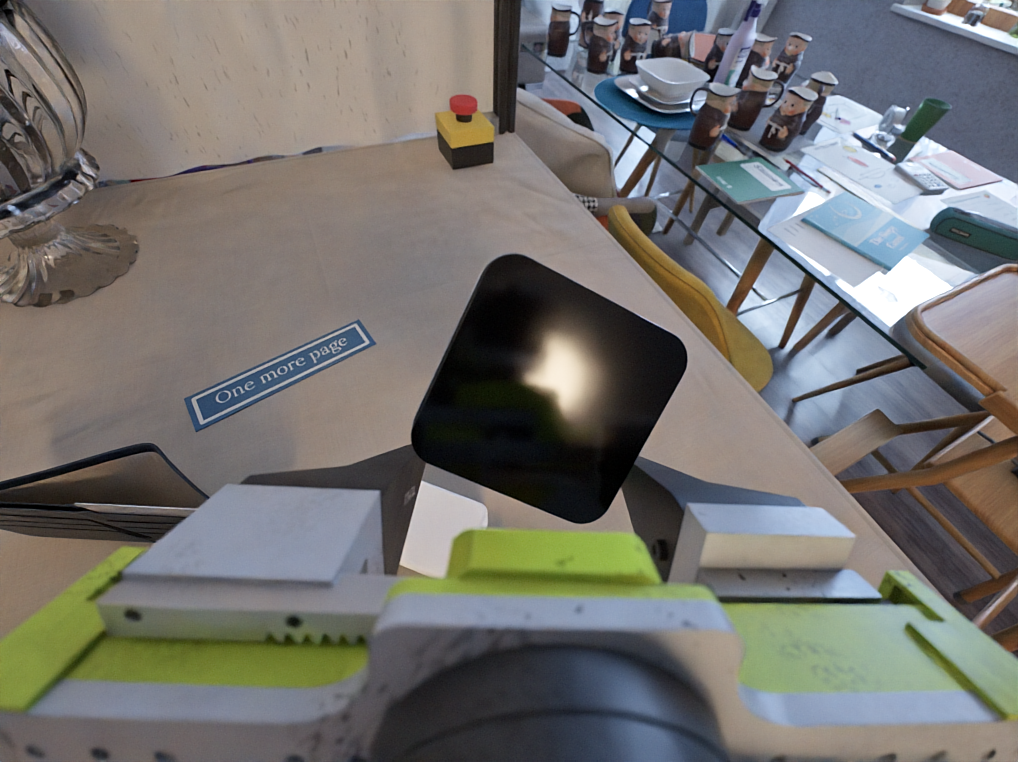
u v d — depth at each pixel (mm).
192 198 496
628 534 68
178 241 449
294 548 75
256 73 486
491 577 59
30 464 294
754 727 60
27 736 56
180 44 438
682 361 129
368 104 561
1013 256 823
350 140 591
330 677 63
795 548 91
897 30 1901
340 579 71
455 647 53
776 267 1967
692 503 99
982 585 1044
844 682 68
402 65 554
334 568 71
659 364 129
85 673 60
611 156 895
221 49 461
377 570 96
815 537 90
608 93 1186
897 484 775
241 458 310
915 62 1882
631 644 54
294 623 66
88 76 420
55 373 340
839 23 2094
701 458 339
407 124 618
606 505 137
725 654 55
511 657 51
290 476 102
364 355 376
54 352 352
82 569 258
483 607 55
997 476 731
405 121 613
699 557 91
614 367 128
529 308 121
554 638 53
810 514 98
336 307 408
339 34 489
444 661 53
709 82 1311
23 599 246
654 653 54
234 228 468
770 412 372
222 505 85
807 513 98
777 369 1582
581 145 876
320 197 516
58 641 63
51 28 385
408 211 512
